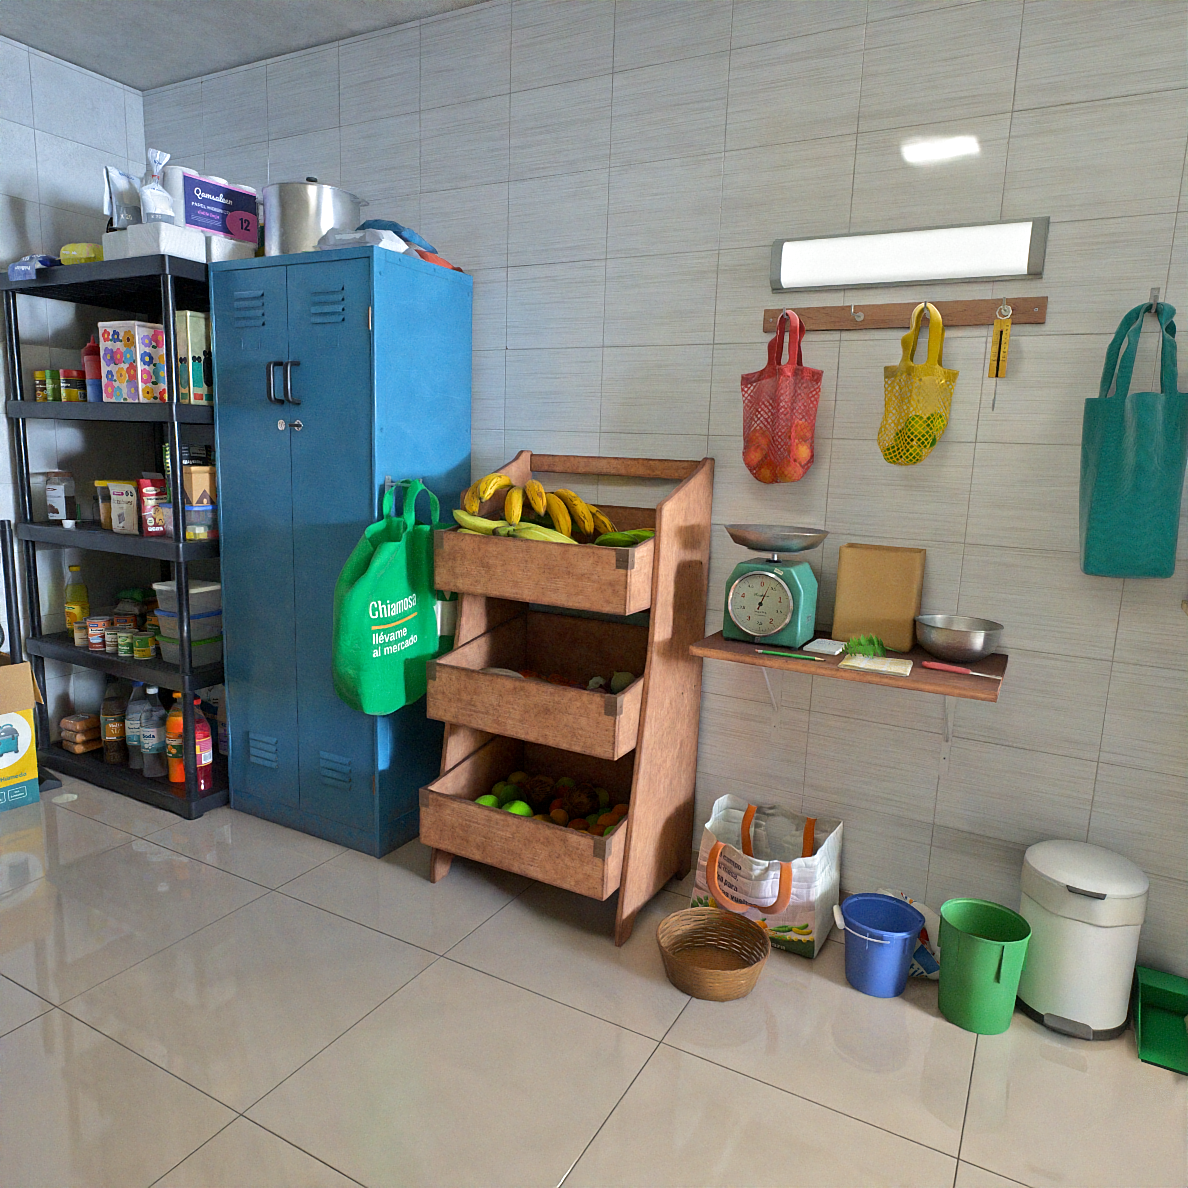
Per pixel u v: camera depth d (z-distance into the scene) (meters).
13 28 2.884
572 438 2.658
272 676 2.763
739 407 2.389
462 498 2.429
